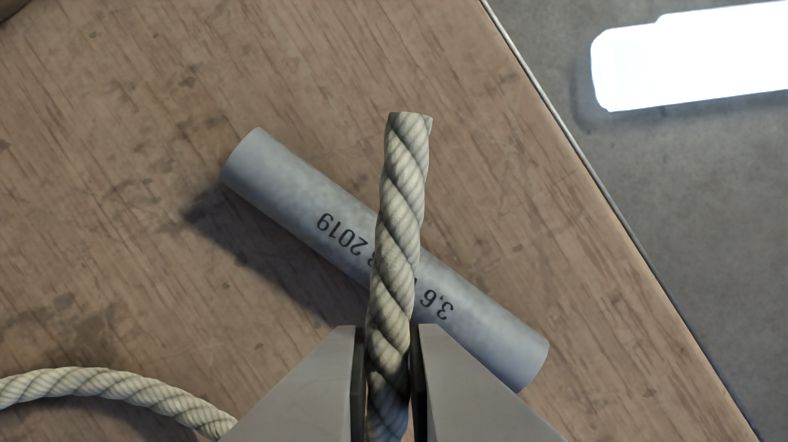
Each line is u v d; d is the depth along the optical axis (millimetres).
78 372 241
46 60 246
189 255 249
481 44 248
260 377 250
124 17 246
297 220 228
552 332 251
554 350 251
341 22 247
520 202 250
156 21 247
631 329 251
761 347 1163
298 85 248
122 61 247
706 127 1153
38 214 248
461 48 248
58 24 246
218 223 249
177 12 247
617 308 251
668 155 1153
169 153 248
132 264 249
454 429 109
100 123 247
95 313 249
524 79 249
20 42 246
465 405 118
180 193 248
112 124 247
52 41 246
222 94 248
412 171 143
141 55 247
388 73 248
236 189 232
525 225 250
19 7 244
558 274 251
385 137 147
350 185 249
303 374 132
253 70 247
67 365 249
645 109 1151
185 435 250
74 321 249
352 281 250
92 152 247
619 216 253
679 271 1158
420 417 130
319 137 248
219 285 249
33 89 247
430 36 248
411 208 144
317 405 118
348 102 248
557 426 252
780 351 1163
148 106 247
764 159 1155
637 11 1146
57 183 248
